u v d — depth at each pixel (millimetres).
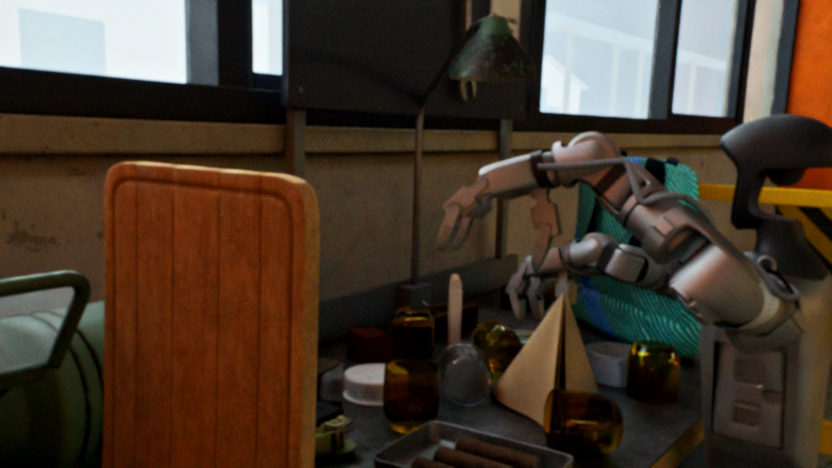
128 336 673
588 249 1322
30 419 720
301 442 573
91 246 1209
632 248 1302
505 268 2186
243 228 589
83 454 739
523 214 2376
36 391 721
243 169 1439
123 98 1214
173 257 636
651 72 3357
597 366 1390
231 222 595
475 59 1351
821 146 1038
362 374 1268
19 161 1113
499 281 2164
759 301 829
